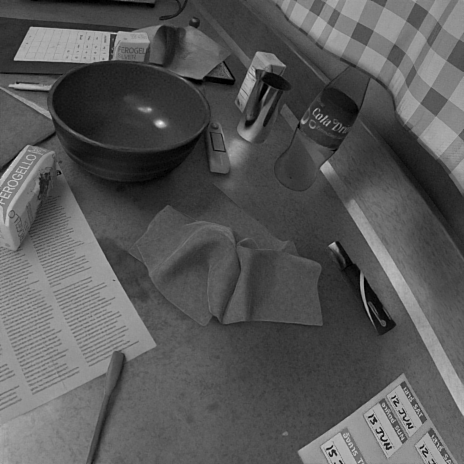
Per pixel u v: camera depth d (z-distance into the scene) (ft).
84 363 0.810
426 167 1.239
